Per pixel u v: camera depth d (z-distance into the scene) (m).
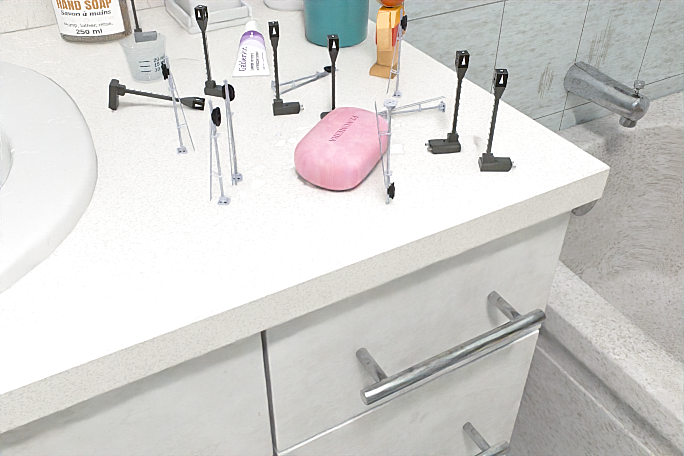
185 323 0.378
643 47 1.323
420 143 0.536
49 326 0.374
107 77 0.631
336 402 0.525
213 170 0.503
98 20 0.677
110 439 0.419
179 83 0.622
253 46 0.658
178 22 0.738
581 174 0.501
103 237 0.438
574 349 0.911
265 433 0.500
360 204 0.469
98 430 0.410
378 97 0.600
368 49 0.687
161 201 0.471
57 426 0.391
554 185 0.489
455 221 0.454
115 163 0.510
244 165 0.509
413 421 0.605
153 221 0.452
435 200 0.473
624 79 1.349
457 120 0.513
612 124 1.341
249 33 0.672
